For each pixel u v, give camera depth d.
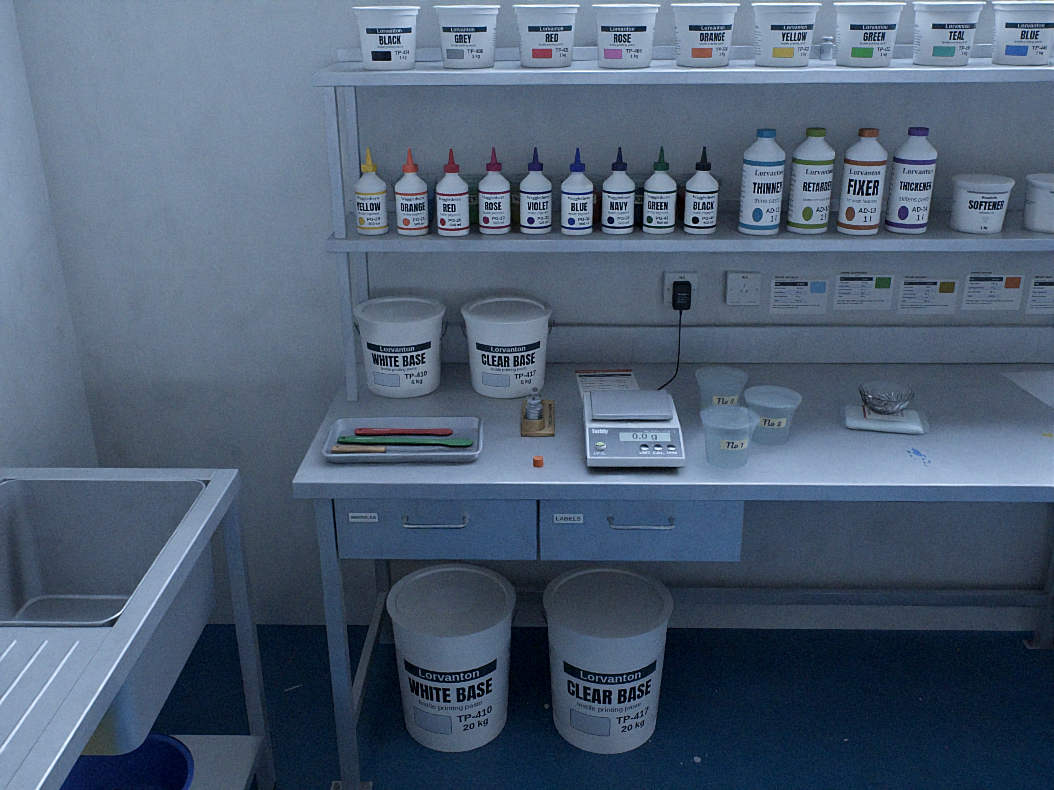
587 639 2.384
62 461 2.644
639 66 2.167
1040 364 2.625
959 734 2.585
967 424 2.281
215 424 2.800
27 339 2.465
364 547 2.149
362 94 2.454
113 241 2.610
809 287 2.608
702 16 2.134
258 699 2.305
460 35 2.162
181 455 2.839
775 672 2.819
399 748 2.554
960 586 2.937
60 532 2.132
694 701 2.710
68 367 2.676
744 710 2.675
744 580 2.948
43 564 2.160
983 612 2.969
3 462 2.358
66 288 2.661
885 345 2.622
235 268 2.629
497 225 2.293
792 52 2.151
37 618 2.113
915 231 2.268
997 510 2.840
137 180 2.548
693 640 2.958
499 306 2.485
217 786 2.196
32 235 2.488
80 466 2.746
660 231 2.287
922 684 2.767
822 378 2.547
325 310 2.666
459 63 2.190
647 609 2.481
